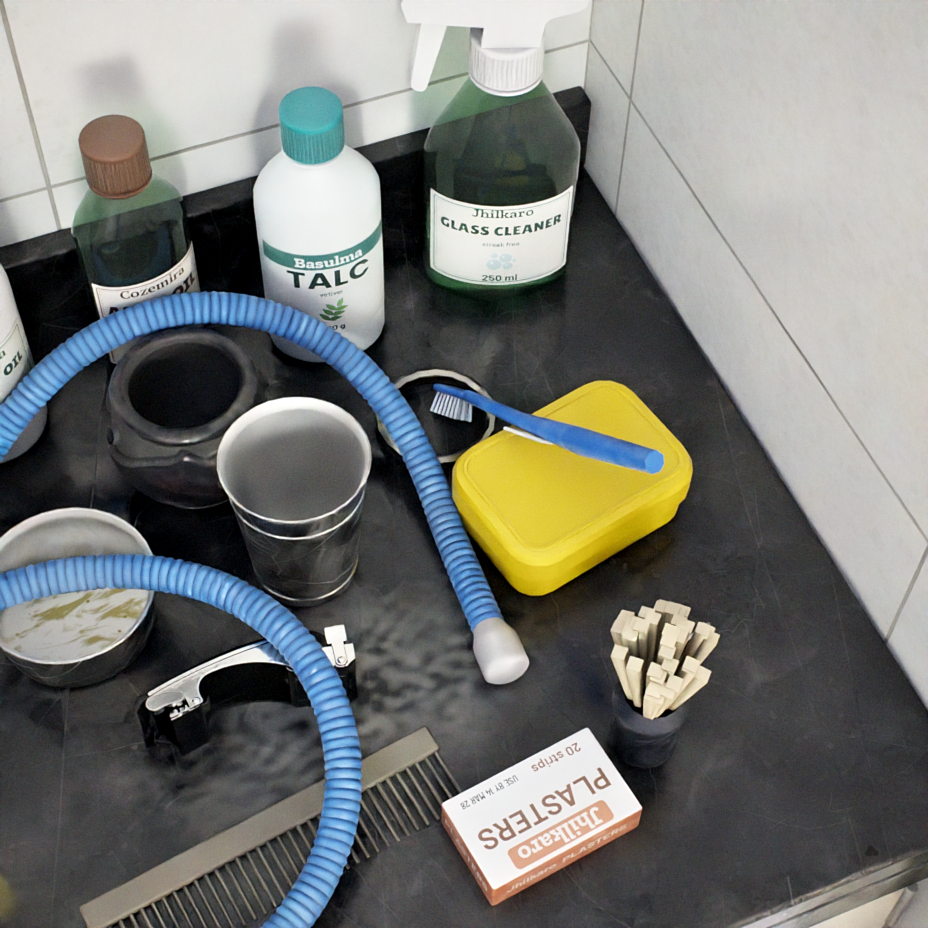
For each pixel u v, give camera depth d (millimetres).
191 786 757
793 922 755
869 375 746
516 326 912
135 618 804
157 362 829
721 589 821
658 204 907
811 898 735
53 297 893
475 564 807
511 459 810
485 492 799
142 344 809
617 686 742
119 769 761
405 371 893
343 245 822
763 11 733
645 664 723
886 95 661
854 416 771
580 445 757
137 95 830
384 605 812
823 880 737
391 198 937
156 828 745
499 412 820
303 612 809
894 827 752
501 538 788
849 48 676
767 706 785
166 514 839
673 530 839
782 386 833
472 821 728
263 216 812
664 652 692
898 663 808
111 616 805
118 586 763
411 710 780
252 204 898
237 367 805
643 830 749
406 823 749
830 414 793
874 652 802
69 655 792
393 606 812
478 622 787
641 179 918
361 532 835
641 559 829
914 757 772
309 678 731
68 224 879
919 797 761
